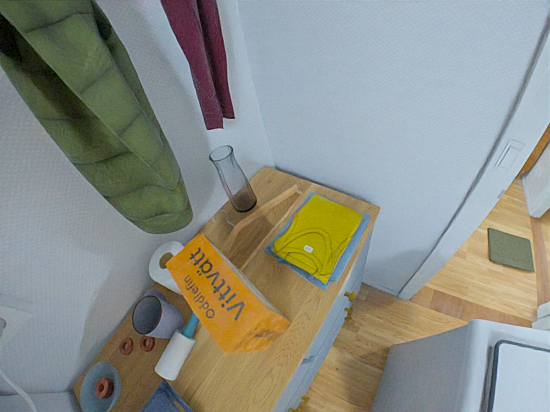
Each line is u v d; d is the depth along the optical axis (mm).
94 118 198
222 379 309
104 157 225
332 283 467
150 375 283
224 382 305
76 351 241
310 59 450
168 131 395
